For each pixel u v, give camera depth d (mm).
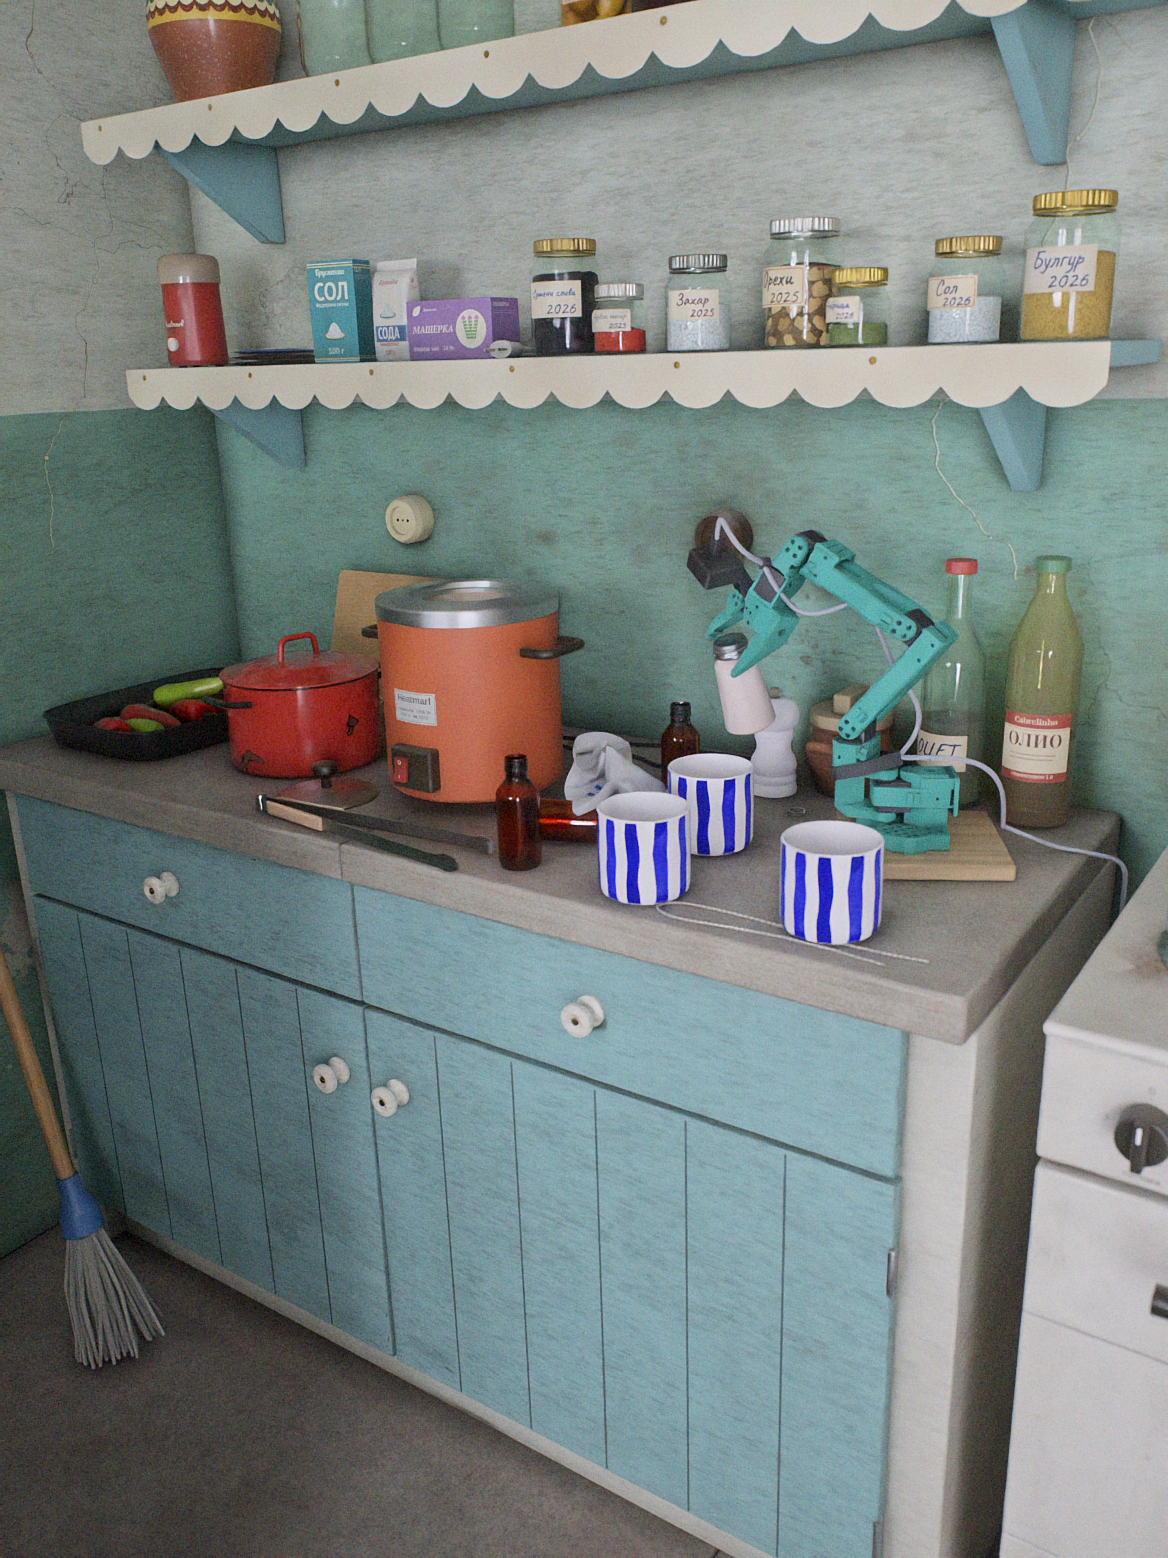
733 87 1476
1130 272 1301
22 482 1844
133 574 2020
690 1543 1495
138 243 1938
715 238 1538
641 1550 1488
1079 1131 945
